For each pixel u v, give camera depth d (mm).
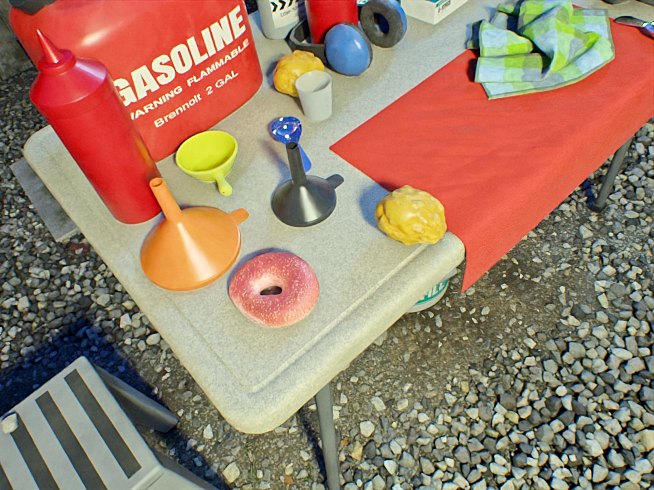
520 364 1231
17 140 2037
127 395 992
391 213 526
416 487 1102
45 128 790
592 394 1176
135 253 613
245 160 689
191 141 681
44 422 839
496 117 677
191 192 664
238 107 752
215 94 707
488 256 624
